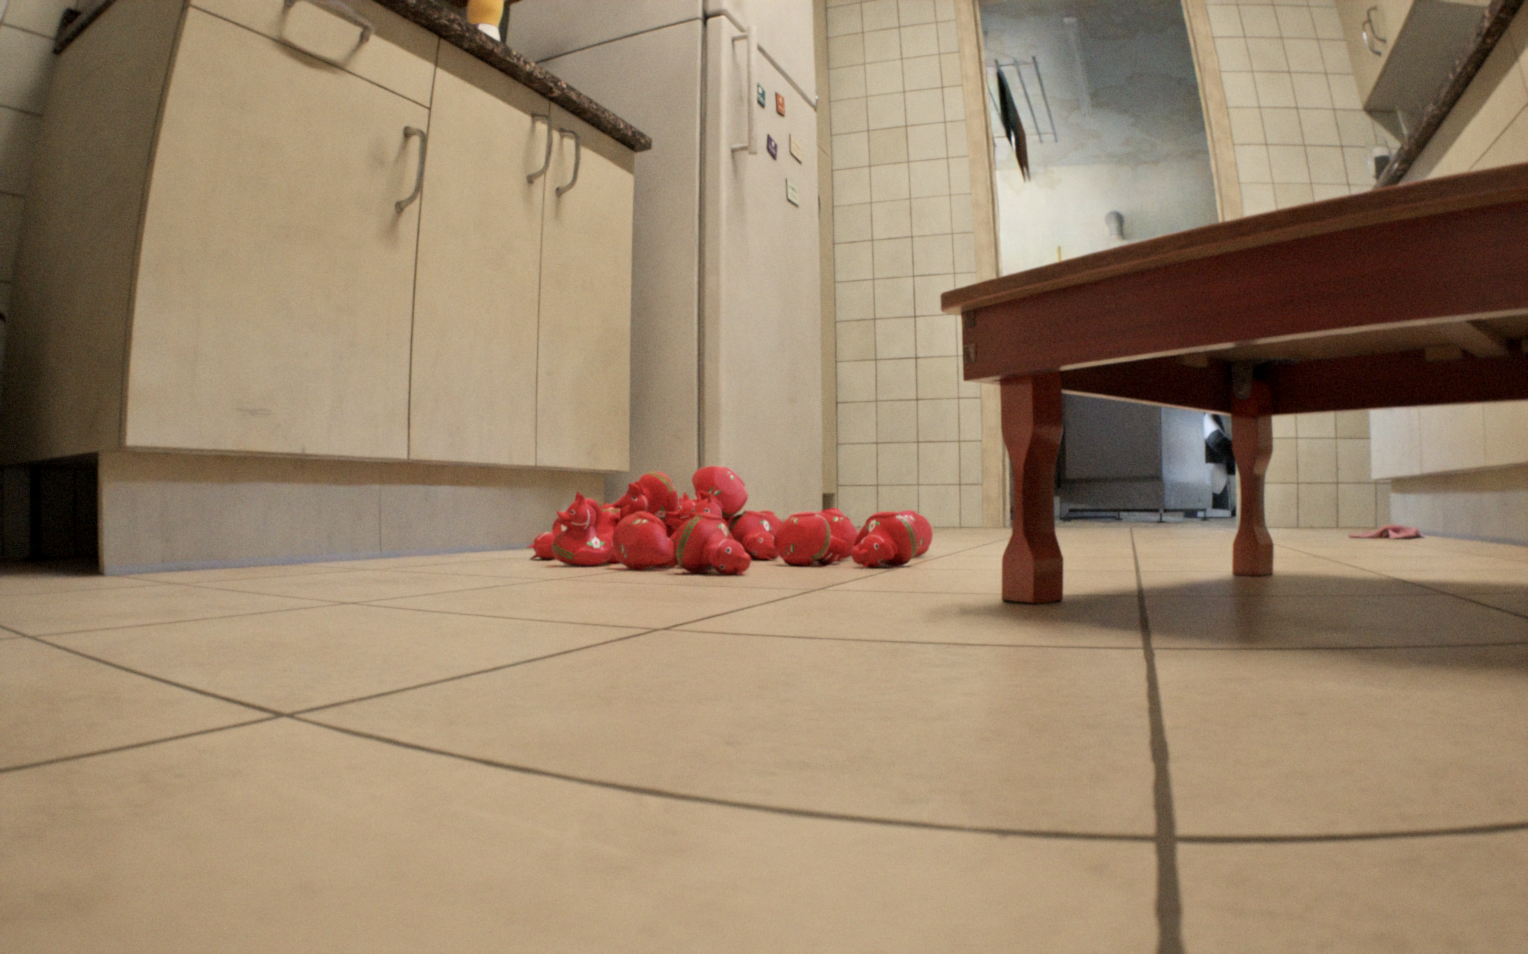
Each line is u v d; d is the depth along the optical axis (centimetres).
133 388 86.7
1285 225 44.4
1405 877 14.3
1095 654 45.5
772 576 102.5
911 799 23.5
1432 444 165.4
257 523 111.9
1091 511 393.8
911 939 15.2
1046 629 55.7
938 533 252.6
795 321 231.8
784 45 226.9
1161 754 26.1
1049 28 414.6
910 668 43.5
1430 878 13.9
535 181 158.9
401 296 129.0
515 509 166.6
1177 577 91.3
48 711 27.0
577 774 25.9
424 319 134.0
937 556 139.3
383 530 135.1
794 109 233.1
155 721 27.9
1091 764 25.7
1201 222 577.8
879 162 322.8
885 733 30.9
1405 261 39.0
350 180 117.1
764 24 213.9
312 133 109.3
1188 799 21.6
